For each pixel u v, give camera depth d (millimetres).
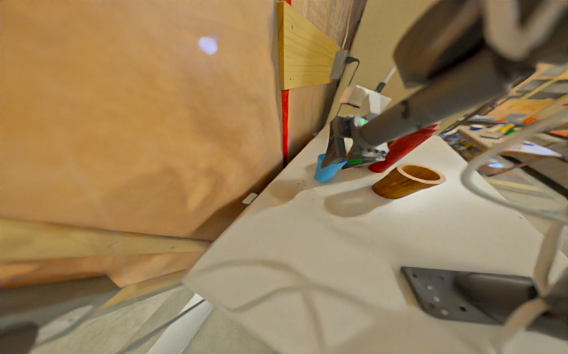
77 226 146
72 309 124
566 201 1238
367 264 193
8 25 75
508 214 260
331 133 210
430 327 144
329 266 191
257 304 159
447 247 211
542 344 135
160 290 279
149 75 124
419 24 101
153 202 181
